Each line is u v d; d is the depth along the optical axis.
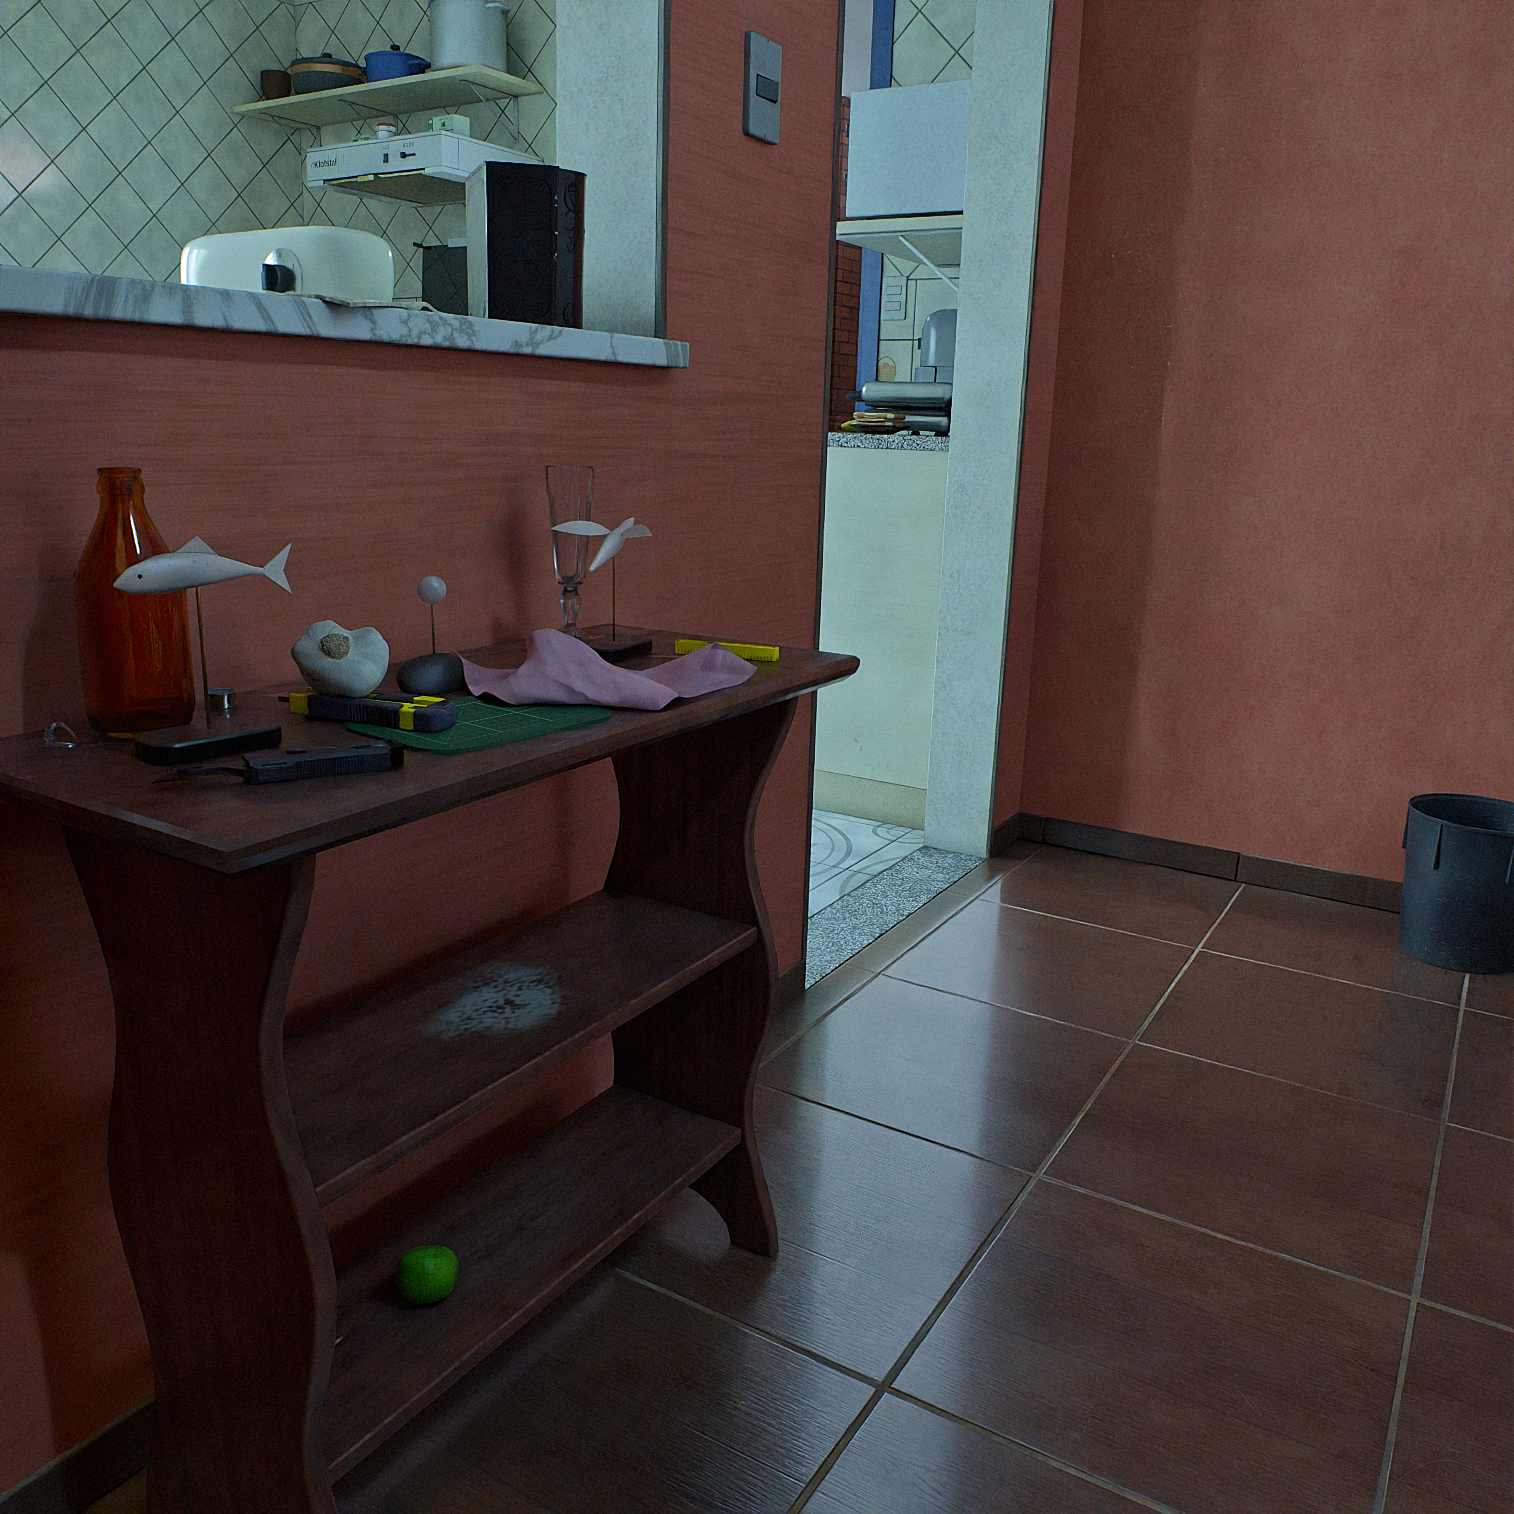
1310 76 2.269
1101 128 2.476
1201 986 2.129
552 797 1.436
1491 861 2.139
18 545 0.881
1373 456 2.346
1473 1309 1.340
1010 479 2.537
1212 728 2.604
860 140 2.795
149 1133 0.902
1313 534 2.428
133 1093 0.902
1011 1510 1.075
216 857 0.678
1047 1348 1.272
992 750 2.678
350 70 4.219
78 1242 1.006
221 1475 0.955
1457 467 2.277
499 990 1.149
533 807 1.411
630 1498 1.077
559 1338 1.267
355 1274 1.124
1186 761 2.646
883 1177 1.560
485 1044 1.049
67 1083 0.978
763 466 1.709
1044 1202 1.517
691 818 1.331
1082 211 2.528
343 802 0.750
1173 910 2.469
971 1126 1.681
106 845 0.853
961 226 2.673
